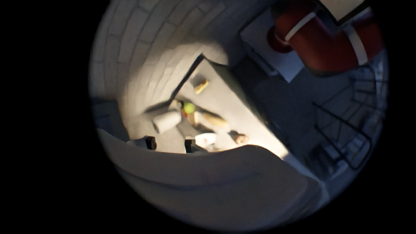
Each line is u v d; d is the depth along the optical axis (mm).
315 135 1160
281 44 462
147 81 315
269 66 1065
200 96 533
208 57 646
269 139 460
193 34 364
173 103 596
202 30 386
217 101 510
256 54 1089
